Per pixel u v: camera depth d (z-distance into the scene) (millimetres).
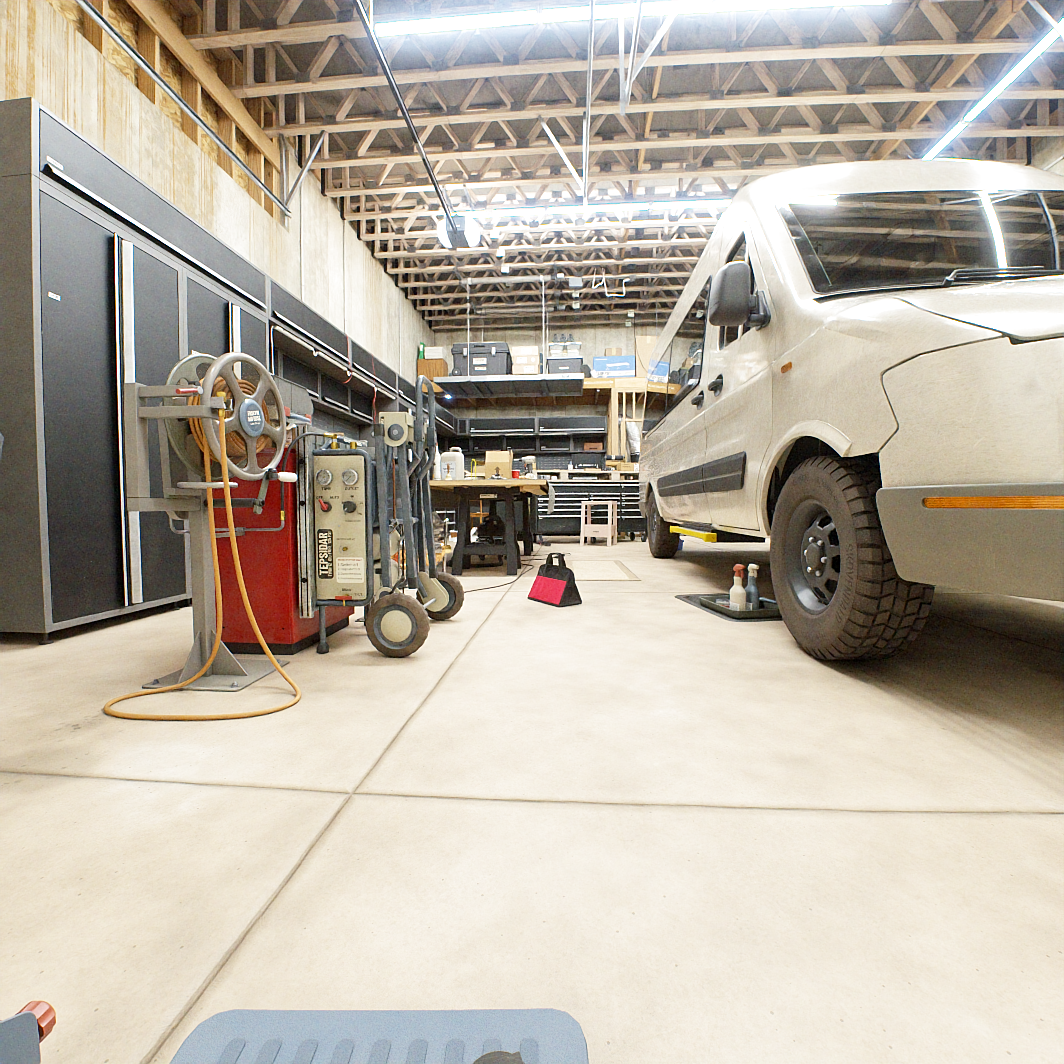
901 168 2550
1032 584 1108
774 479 2354
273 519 1887
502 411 9997
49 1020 465
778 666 1757
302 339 4010
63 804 936
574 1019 512
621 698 1478
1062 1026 515
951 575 1261
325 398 4981
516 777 1048
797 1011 546
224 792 987
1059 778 1003
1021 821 870
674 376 4387
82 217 2158
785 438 1964
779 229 2268
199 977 588
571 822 896
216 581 1523
